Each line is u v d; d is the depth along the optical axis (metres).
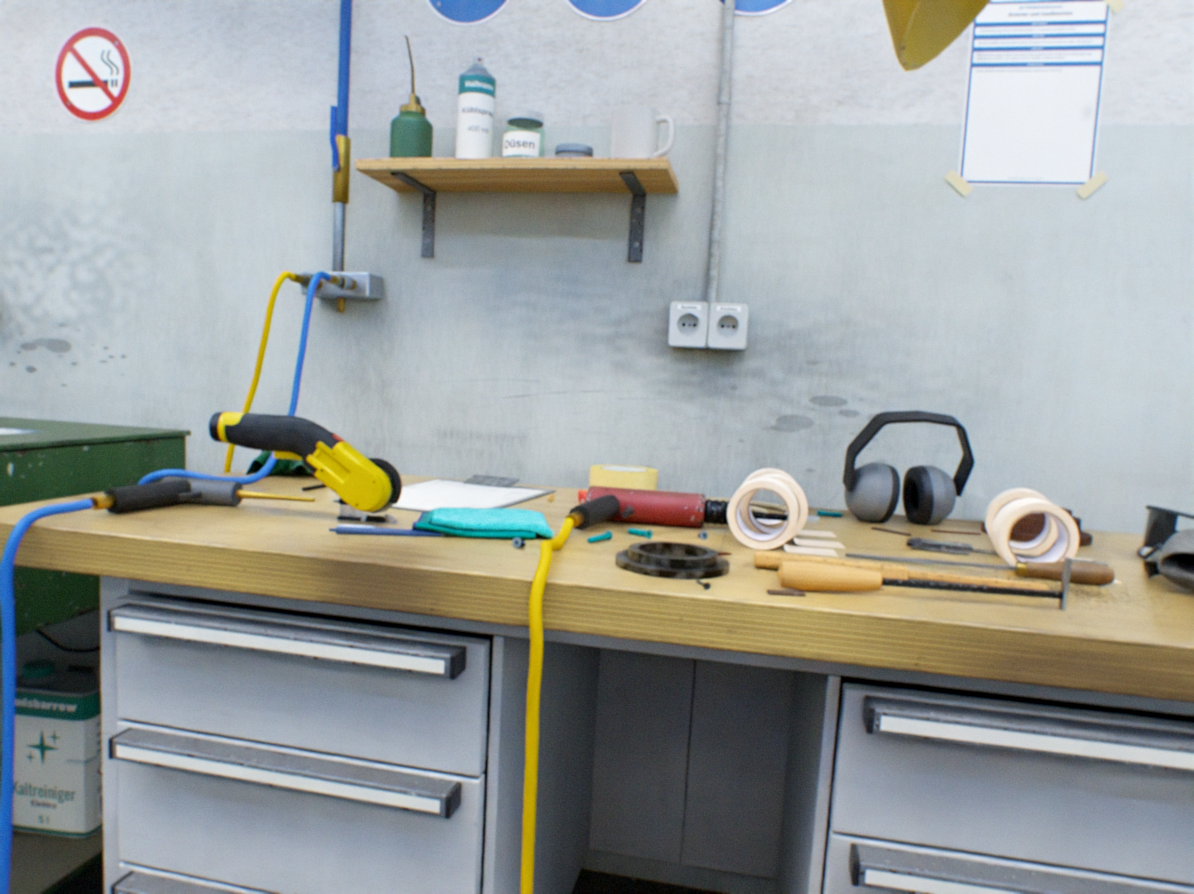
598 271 1.525
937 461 1.432
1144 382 1.355
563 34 1.500
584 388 1.549
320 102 1.608
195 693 0.957
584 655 1.347
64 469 1.301
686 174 1.477
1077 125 1.341
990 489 1.418
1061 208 1.358
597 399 1.546
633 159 1.327
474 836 0.899
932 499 1.274
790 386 1.472
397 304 1.611
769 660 0.840
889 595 0.832
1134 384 1.358
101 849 1.455
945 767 0.790
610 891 1.626
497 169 1.379
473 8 1.528
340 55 1.528
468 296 1.580
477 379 1.591
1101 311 1.359
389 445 1.640
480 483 1.468
